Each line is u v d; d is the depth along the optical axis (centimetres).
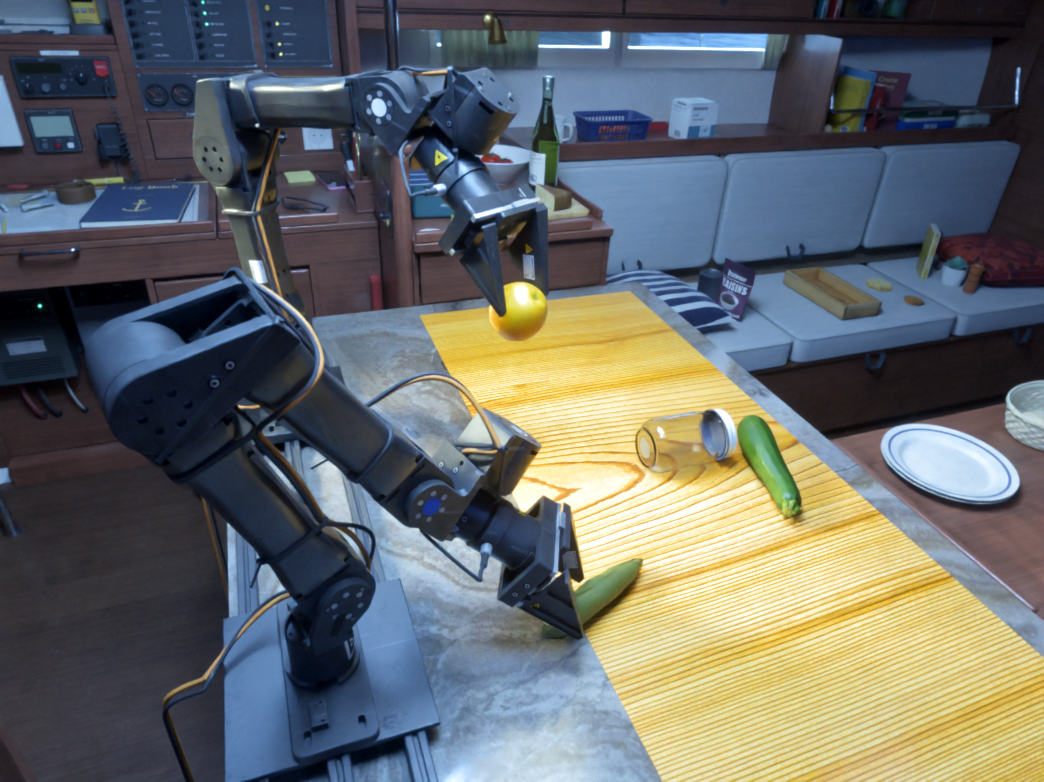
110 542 196.4
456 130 74.2
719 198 244.4
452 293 172.5
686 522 95.0
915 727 71.1
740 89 271.0
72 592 181.2
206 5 188.6
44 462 213.0
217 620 176.1
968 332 248.3
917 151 264.7
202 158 87.4
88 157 197.1
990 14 267.5
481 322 141.7
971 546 106.5
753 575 87.5
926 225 284.8
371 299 192.9
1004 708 73.4
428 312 144.5
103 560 190.8
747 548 91.4
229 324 51.9
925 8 258.4
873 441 128.6
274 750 63.4
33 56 180.7
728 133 260.0
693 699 72.6
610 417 115.3
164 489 215.7
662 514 96.1
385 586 79.9
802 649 78.5
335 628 63.6
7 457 213.7
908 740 69.9
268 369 47.6
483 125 73.5
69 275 166.7
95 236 164.2
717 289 233.0
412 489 62.7
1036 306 254.4
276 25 196.4
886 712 72.4
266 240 91.6
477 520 69.9
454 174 76.3
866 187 264.4
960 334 247.9
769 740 69.2
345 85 82.3
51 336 192.8
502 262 172.9
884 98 268.2
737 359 215.5
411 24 200.9
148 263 171.4
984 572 90.0
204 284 178.5
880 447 127.1
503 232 78.8
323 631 62.9
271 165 91.7
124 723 152.4
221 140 84.9
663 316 148.2
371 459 58.6
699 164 234.9
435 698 71.4
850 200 264.4
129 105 194.2
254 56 198.3
